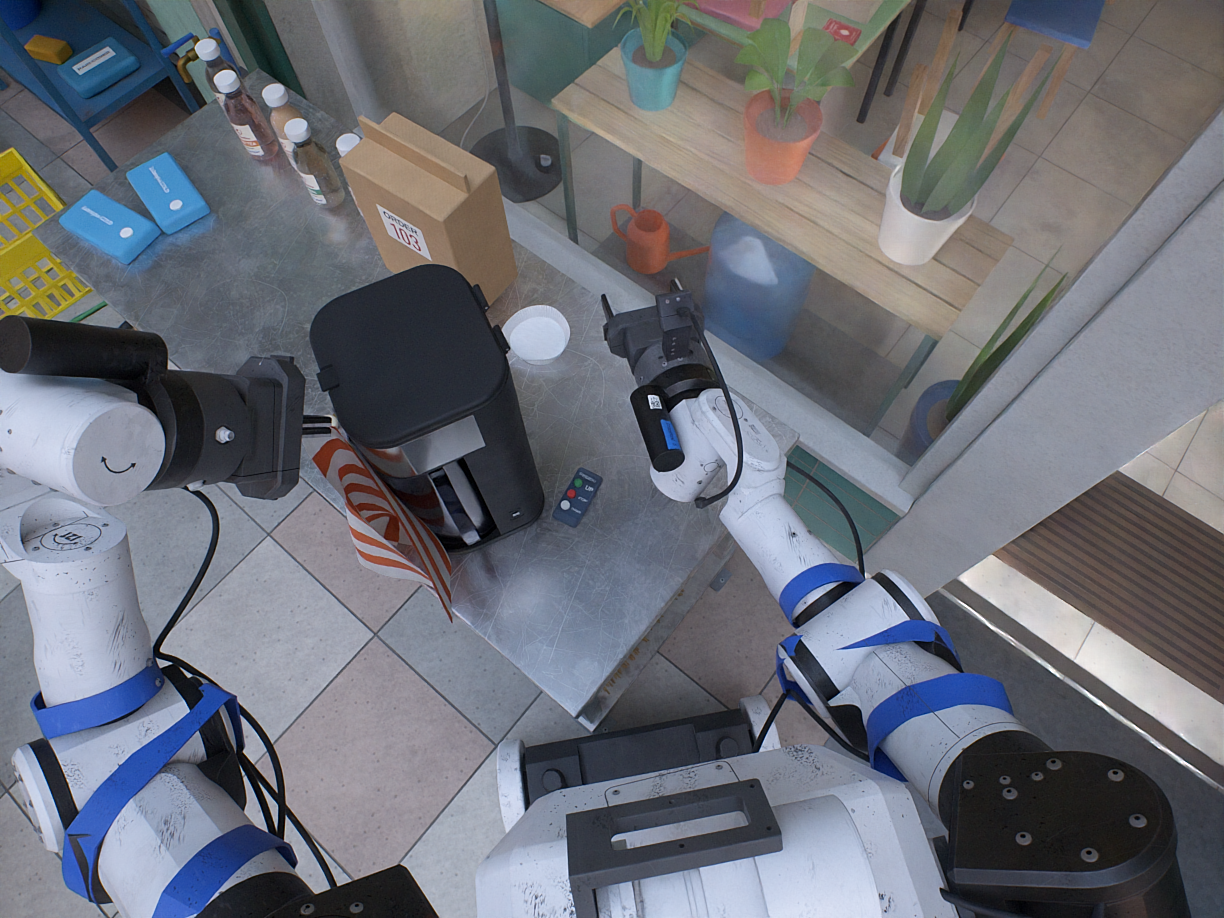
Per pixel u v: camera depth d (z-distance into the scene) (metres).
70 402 0.435
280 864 0.468
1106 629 1.824
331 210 1.360
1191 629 1.816
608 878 0.293
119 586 0.506
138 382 0.505
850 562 1.895
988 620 1.832
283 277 1.299
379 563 0.982
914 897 0.390
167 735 0.540
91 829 0.486
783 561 0.720
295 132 1.216
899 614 0.646
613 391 1.207
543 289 1.288
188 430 0.516
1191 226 0.751
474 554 1.097
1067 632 1.822
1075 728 1.727
